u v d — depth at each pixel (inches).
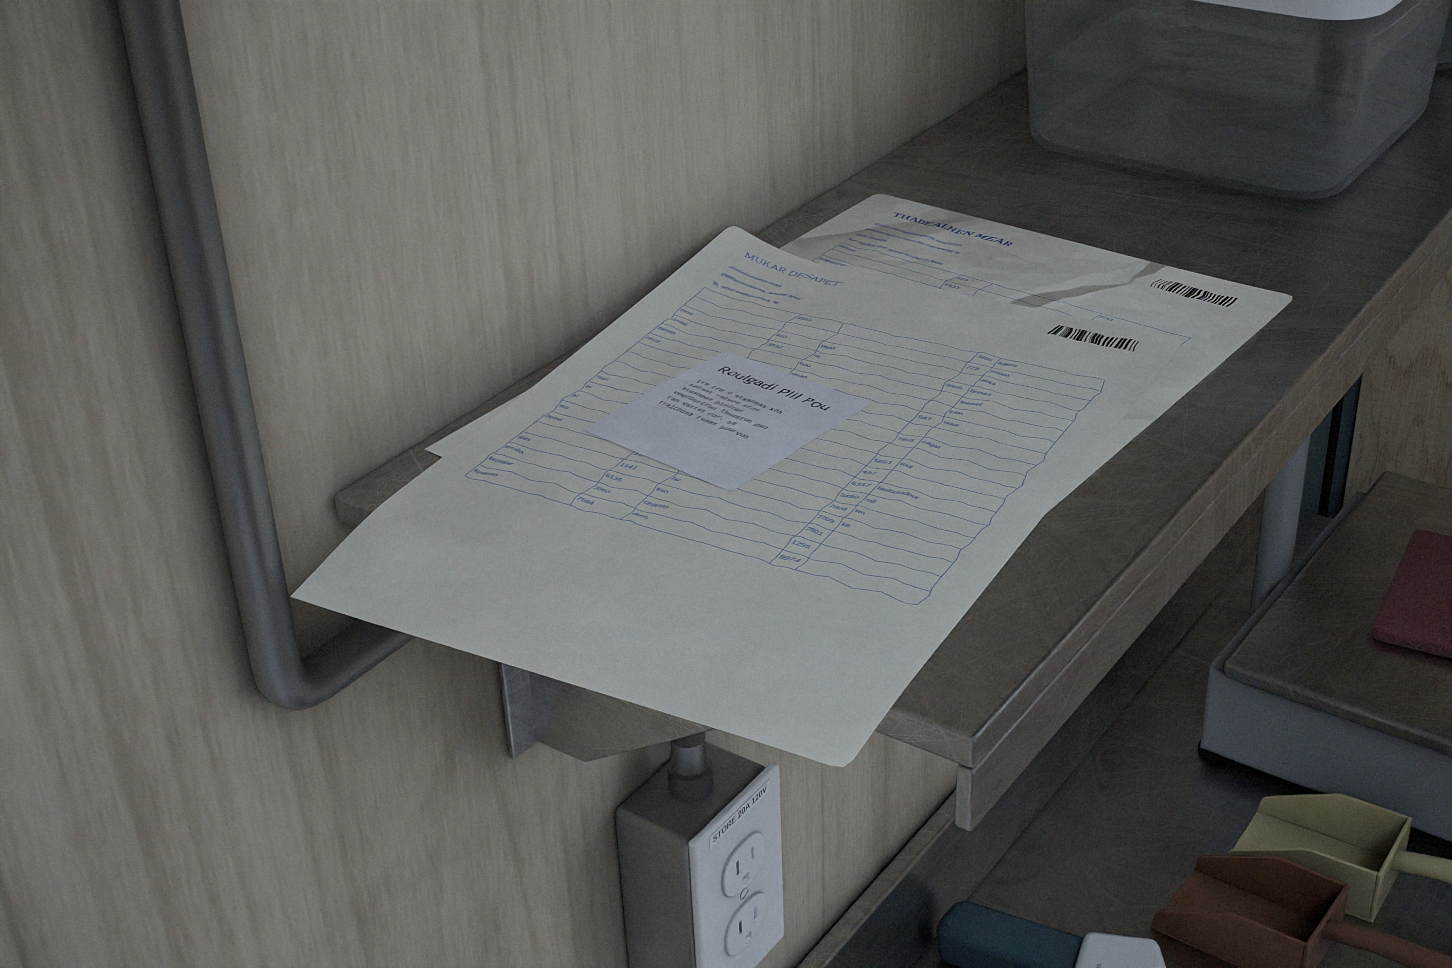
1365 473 68.37
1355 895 48.96
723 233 32.89
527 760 32.65
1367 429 67.55
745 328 30.59
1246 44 42.15
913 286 31.74
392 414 27.38
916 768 46.92
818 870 43.77
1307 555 58.01
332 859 28.97
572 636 23.62
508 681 31.21
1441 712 49.92
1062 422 27.56
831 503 25.87
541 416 28.29
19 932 24.10
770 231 34.05
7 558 22.39
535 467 27.00
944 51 38.16
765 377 29.06
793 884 42.85
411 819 30.36
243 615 25.40
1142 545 24.77
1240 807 53.18
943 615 23.50
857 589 24.06
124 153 22.22
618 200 30.49
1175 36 42.79
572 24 28.35
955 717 21.81
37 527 22.64
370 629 27.36
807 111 34.48
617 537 25.32
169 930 26.40
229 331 23.30
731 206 33.26
